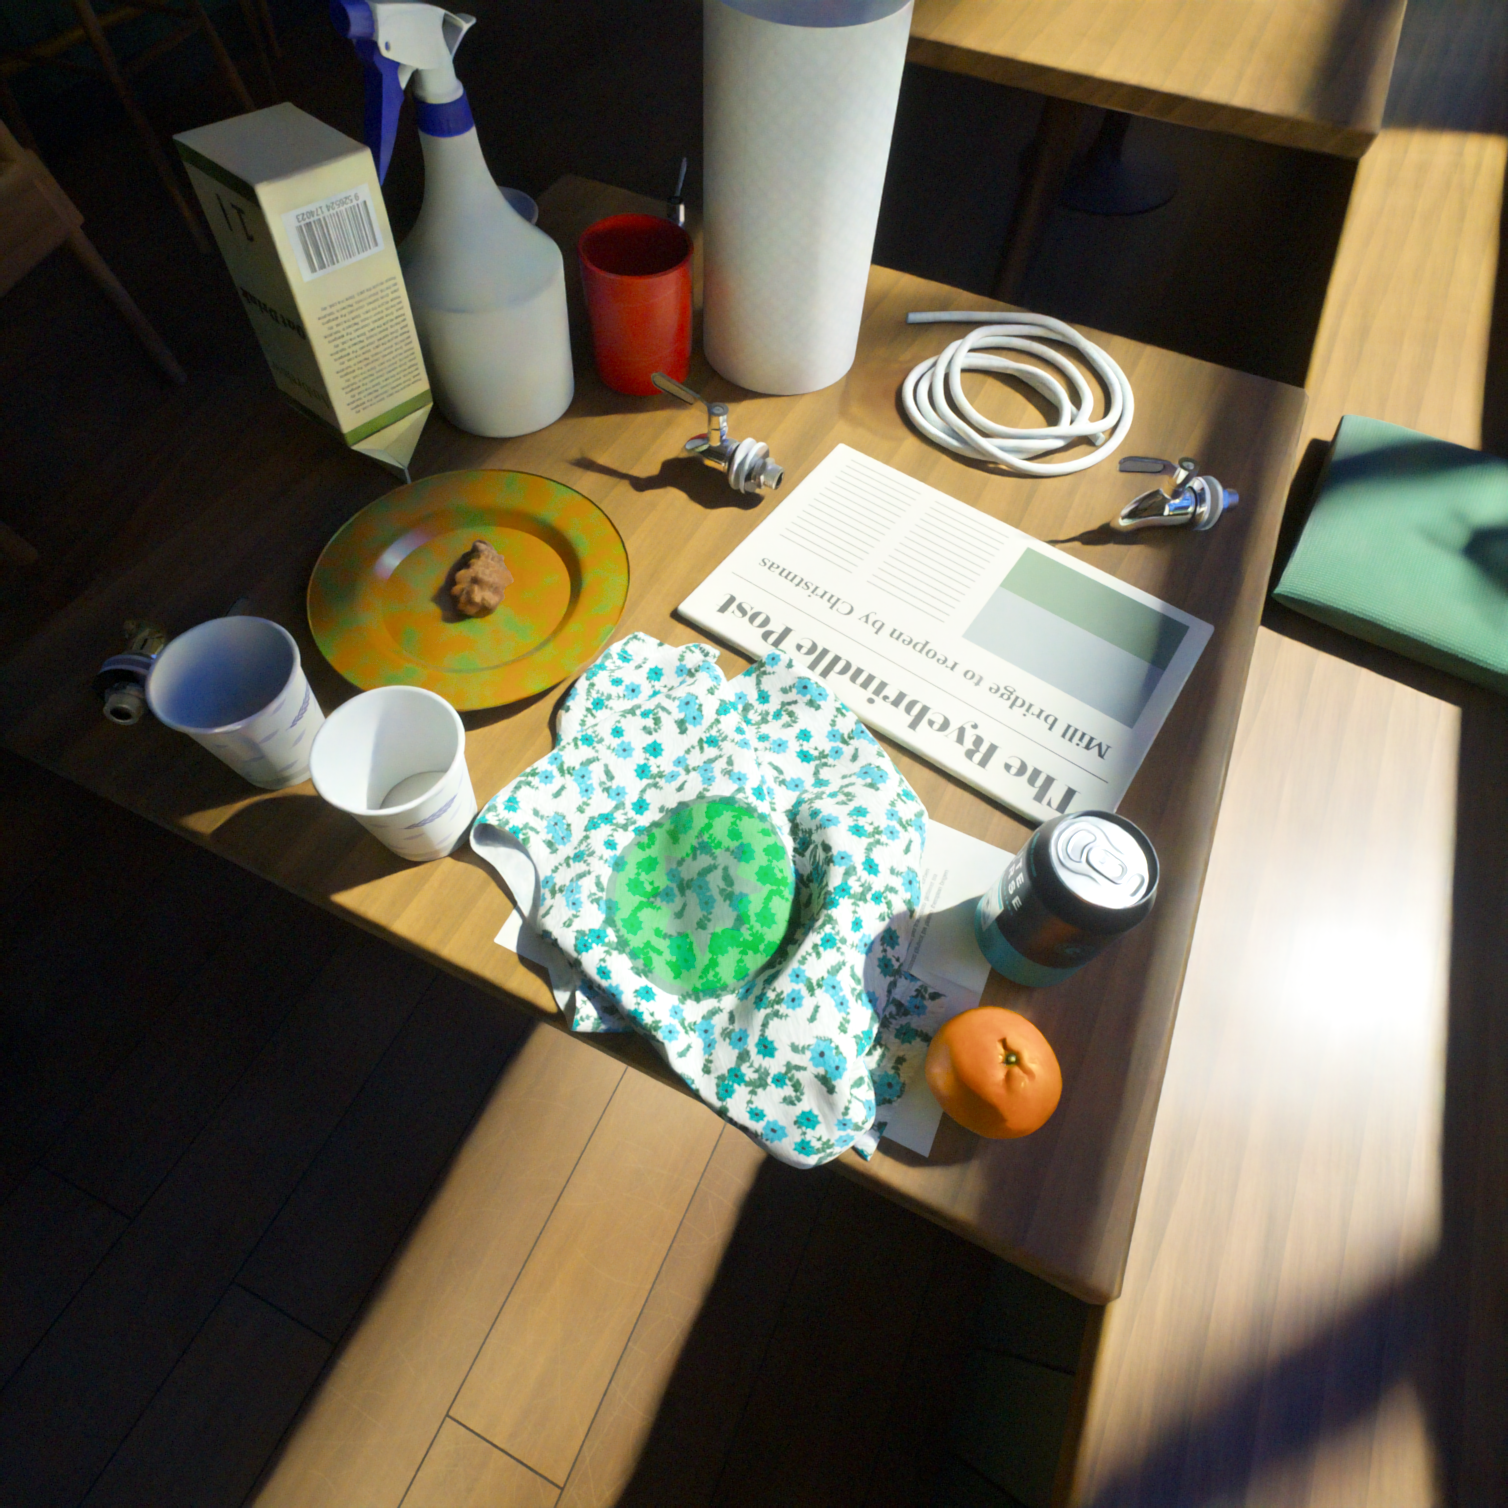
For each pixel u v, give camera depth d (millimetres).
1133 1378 606
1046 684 537
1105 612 568
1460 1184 677
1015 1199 397
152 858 1252
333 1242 1019
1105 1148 409
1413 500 981
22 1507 902
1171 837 494
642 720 494
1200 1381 607
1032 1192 399
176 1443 927
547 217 794
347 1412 941
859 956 418
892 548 590
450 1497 909
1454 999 750
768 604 562
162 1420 936
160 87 2310
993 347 719
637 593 572
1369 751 876
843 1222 1046
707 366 694
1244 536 617
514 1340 977
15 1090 1093
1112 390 687
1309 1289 637
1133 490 638
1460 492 990
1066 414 662
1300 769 863
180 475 1016
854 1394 962
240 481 611
